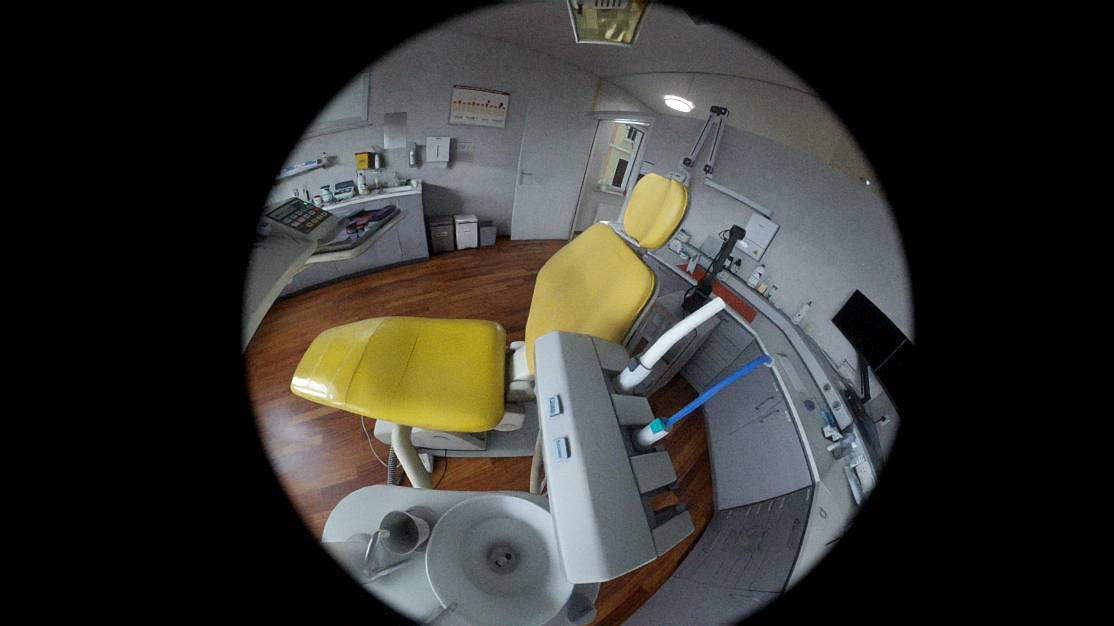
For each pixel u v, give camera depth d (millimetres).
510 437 1122
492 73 1373
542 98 1891
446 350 715
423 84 1093
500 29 869
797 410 720
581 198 3187
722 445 1162
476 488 878
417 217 1771
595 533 122
